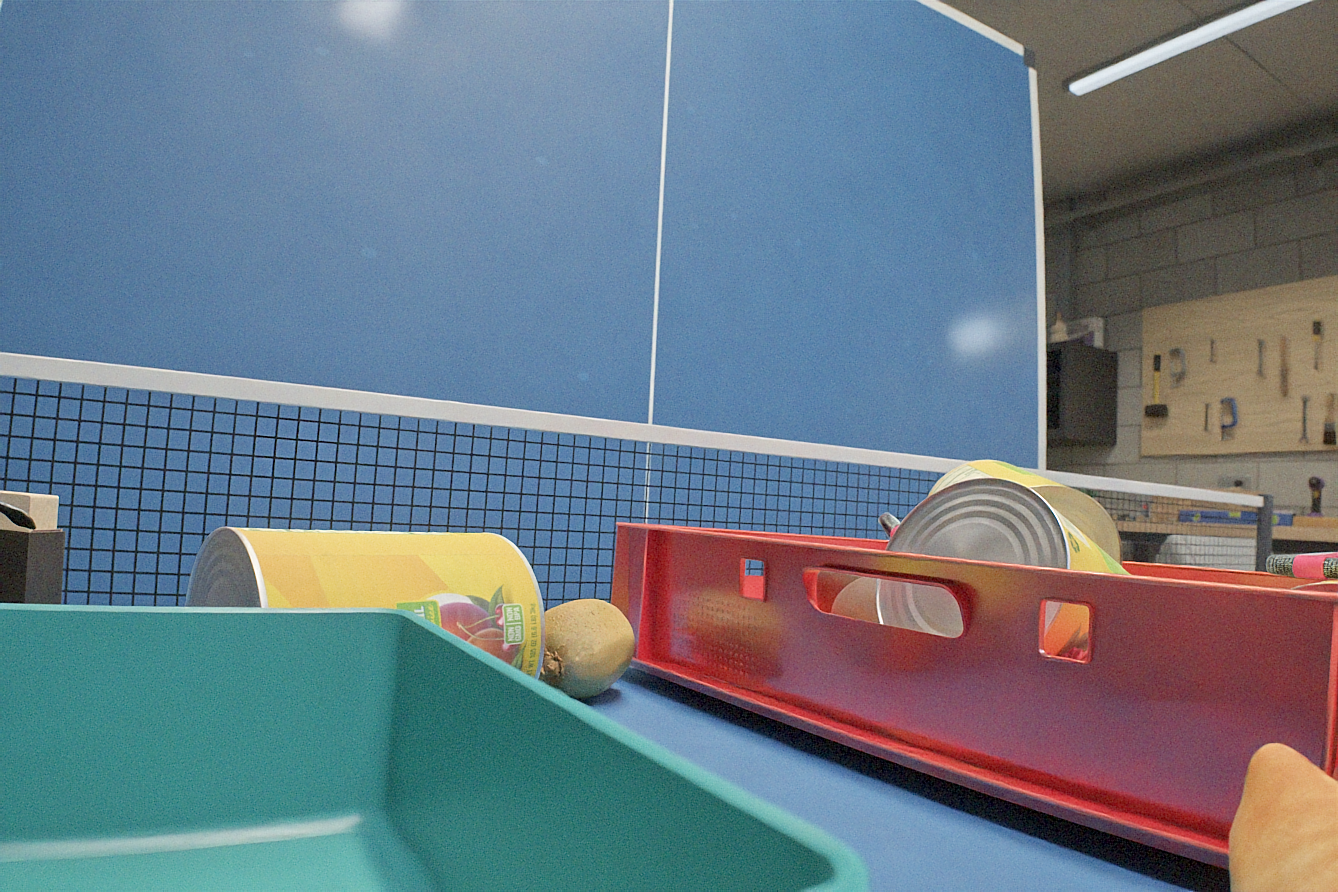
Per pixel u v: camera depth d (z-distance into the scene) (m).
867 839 0.220
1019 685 0.243
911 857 0.209
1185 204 3.740
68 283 0.691
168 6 0.739
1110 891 0.188
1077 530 0.275
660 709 0.351
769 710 0.332
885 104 1.201
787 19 1.119
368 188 0.831
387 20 0.847
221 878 0.160
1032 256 1.348
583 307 0.942
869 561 0.294
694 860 0.092
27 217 0.675
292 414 0.784
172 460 0.729
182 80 0.745
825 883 0.075
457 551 0.281
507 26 0.915
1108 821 0.206
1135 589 0.216
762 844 0.083
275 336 0.780
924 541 0.298
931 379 1.211
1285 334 3.268
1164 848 0.203
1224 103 3.141
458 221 0.876
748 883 0.084
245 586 0.228
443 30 0.877
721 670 0.358
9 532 0.269
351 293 0.817
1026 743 0.239
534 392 0.907
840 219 1.142
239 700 0.184
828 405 1.111
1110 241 4.116
